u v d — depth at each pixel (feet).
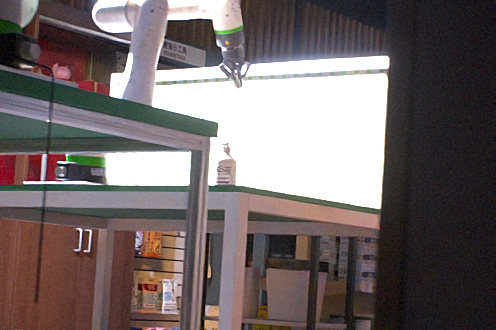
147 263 26.693
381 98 16.848
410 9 2.658
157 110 8.803
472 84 2.564
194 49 27.441
